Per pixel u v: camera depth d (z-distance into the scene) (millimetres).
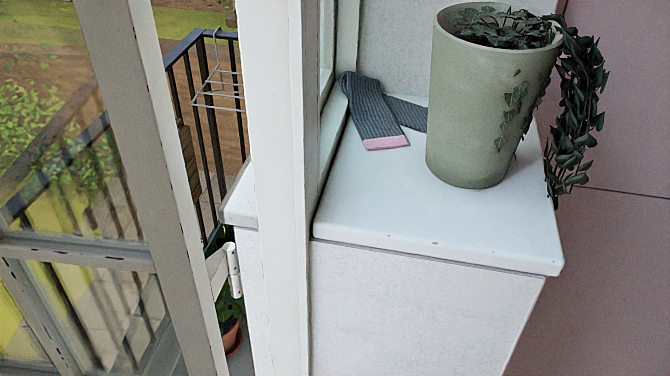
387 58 753
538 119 827
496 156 567
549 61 496
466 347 633
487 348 626
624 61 741
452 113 543
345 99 733
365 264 574
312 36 436
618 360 1166
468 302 579
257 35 420
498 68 485
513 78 492
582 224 942
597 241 960
